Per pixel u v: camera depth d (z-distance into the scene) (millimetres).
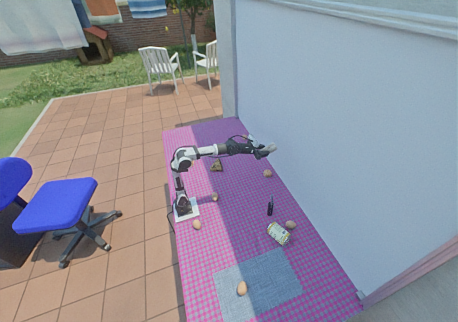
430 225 550
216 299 899
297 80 954
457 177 468
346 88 701
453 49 422
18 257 1680
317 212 1070
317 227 1107
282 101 1132
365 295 870
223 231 1134
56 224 1402
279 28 989
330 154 862
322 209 1019
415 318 799
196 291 924
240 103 1851
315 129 916
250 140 1050
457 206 482
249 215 1204
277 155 1369
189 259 1028
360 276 871
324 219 1024
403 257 651
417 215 576
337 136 797
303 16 813
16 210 1676
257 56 1290
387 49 544
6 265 1666
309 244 1067
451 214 497
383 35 545
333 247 1009
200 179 1426
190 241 1097
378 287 787
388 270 721
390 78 555
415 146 537
